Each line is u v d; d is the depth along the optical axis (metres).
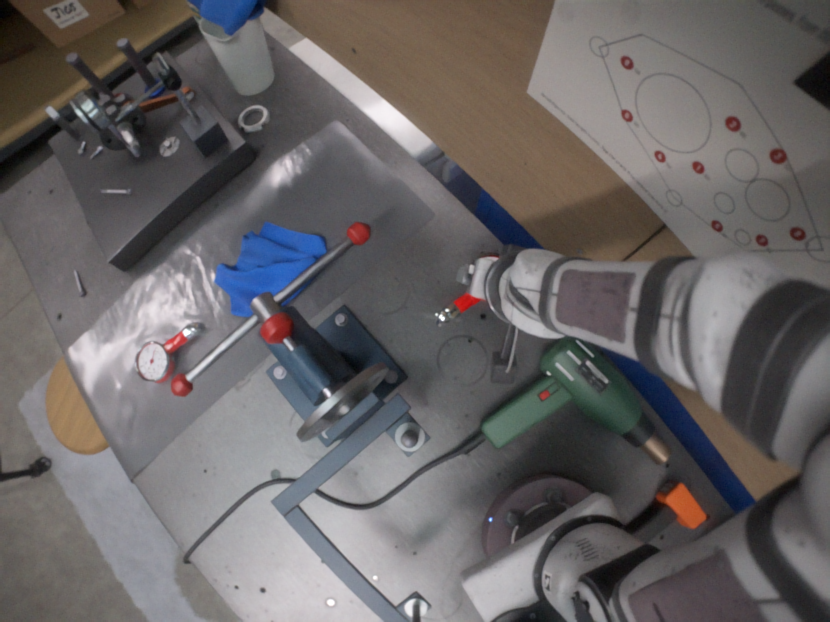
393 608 0.415
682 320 0.142
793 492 0.116
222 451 0.589
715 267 0.131
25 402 1.444
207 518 0.563
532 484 0.543
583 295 0.232
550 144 0.389
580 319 0.233
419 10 0.377
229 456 0.587
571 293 0.246
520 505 0.537
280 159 0.700
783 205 0.217
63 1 1.528
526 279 0.305
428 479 0.588
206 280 0.648
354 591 0.419
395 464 0.592
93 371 0.605
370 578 0.551
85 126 0.656
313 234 0.668
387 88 0.558
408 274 0.656
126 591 1.285
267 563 0.551
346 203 0.681
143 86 0.677
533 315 0.312
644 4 0.204
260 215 0.675
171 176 0.626
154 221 0.615
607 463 0.594
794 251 0.230
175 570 1.318
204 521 0.562
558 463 0.595
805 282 0.108
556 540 0.398
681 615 0.168
